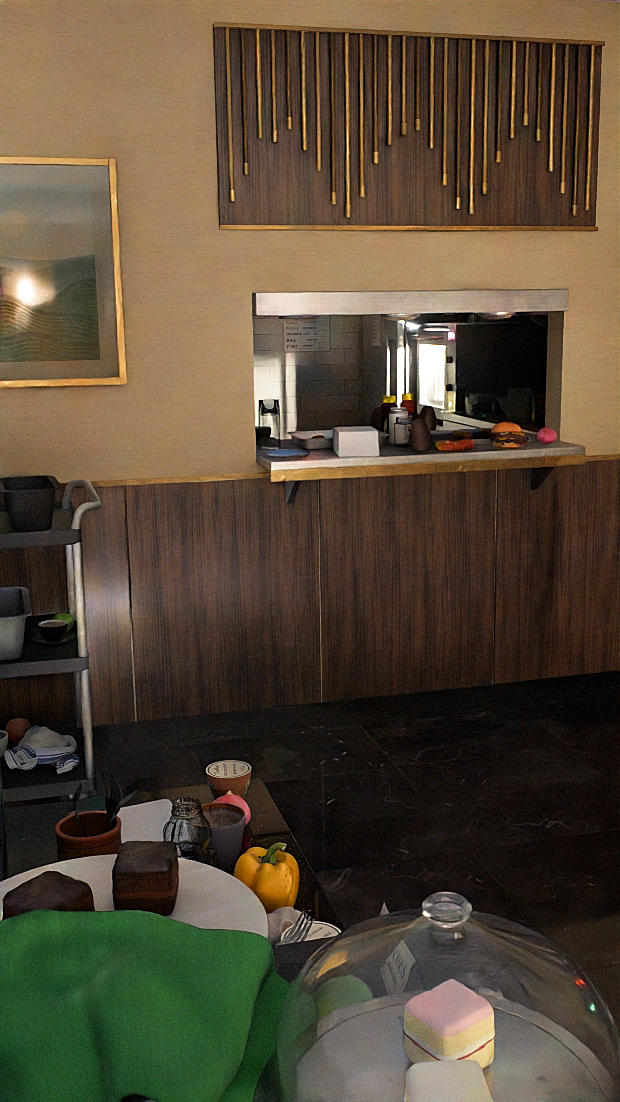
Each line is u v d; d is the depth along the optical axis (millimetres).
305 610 3843
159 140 3427
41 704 3671
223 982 715
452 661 4028
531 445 3840
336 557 3833
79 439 3545
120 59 3352
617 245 3884
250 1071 723
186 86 3415
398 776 3543
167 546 3673
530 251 3806
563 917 2709
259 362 7174
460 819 3238
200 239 3517
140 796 1852
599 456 4011
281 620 3828
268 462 3547
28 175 3340
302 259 3612
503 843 3088
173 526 3665
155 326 3535
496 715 4061
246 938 754
